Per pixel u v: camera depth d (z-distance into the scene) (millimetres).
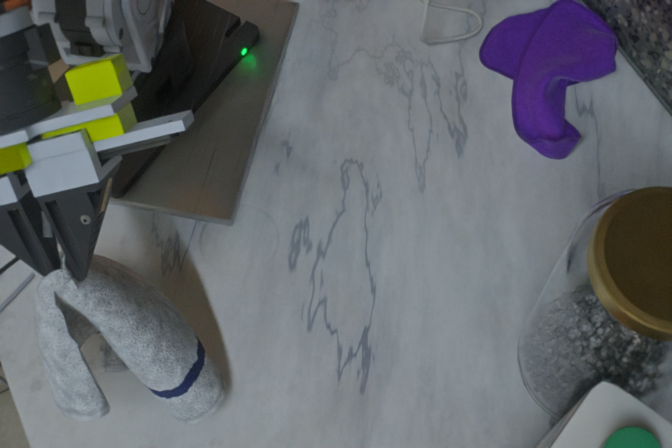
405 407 642
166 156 734
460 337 665
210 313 680
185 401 601
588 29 778
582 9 790
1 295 693
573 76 737
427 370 654
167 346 577
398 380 651
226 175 724
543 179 724
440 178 727
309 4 817
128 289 555
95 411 550
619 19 764
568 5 792
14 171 460
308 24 806
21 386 658
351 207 718
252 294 687
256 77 767
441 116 755
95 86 470
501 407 639
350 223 712
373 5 814
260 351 665
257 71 770
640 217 483
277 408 645
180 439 636
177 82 744
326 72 780
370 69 780
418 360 658
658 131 742
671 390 638
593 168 727
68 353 525
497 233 703
